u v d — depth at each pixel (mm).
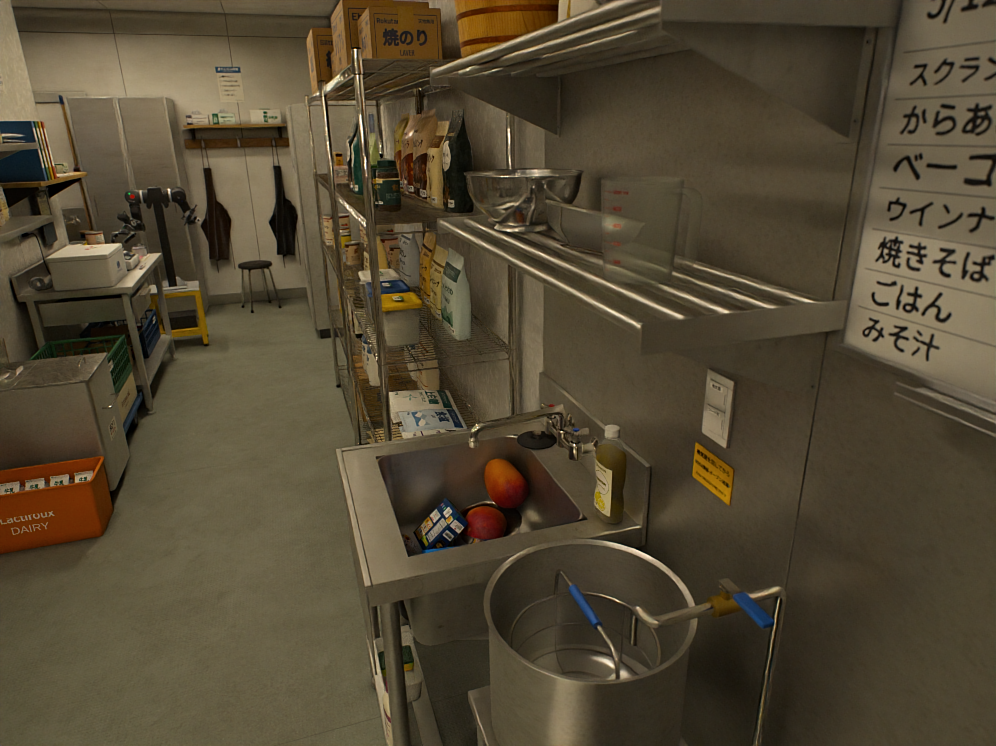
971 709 735
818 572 937
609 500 1404
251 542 2747
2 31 3902
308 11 5774
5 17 3978
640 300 862
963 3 641
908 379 745
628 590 1271
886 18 702
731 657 1170
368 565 1303
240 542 2748
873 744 879
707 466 1164
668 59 1128
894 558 809
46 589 2484
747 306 857
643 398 1357
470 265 2505
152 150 5530
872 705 872
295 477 3256
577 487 1571
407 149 2454
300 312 6222
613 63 1243
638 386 1371
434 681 2039
